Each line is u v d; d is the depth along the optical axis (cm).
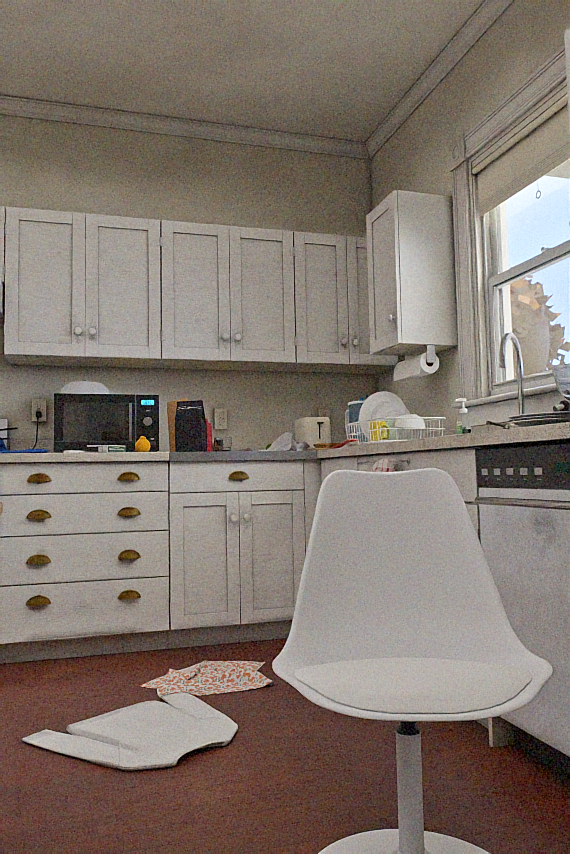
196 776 180.4
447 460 216.3
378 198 409.4
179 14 296.1
